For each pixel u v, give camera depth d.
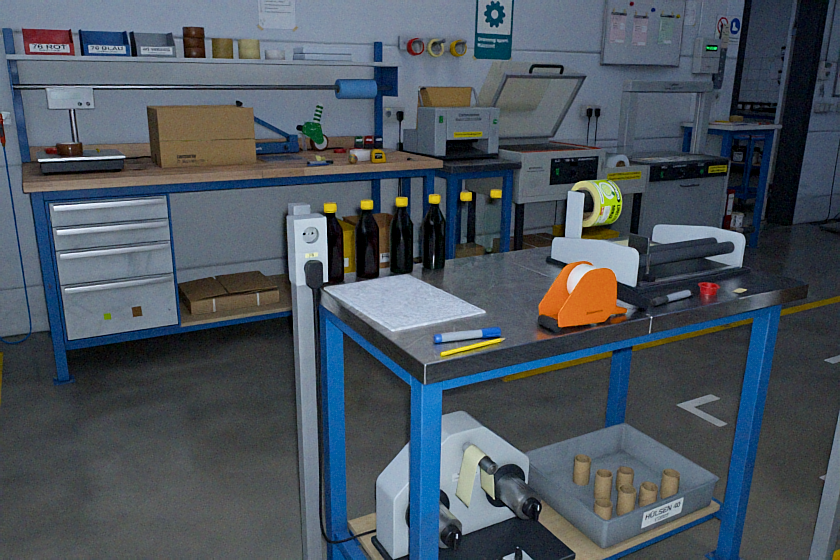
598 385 3.136
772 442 2.661
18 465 2.435
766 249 5.699
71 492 2.284
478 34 4.492
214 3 3.678
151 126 3.362
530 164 4.129
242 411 2.850
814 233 6.325
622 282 1.660
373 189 4.341
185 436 2.647
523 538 1.768
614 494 2.003
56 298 2.986
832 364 3.402
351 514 2.192
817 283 4.762
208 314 3.462
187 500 2.251
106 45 3.231
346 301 1.525
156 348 3.485
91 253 2.974
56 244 2.930
